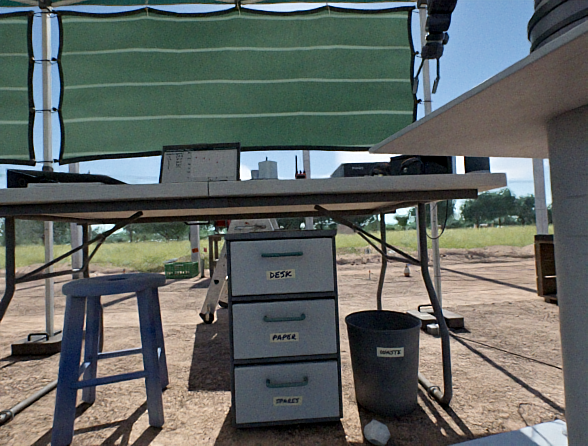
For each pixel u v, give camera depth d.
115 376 0.892
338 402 0.871
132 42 1.705
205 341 1.657
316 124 1.732
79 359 0.877
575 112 0.465
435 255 1.744
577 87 0.395
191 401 1.049
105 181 1.005
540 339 1.497
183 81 1.710
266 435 0.855
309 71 1.727
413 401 0.936
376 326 1.134
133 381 1.216
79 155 1.684
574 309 0.475
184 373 1.271
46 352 1.546
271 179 0.932
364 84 1.753
